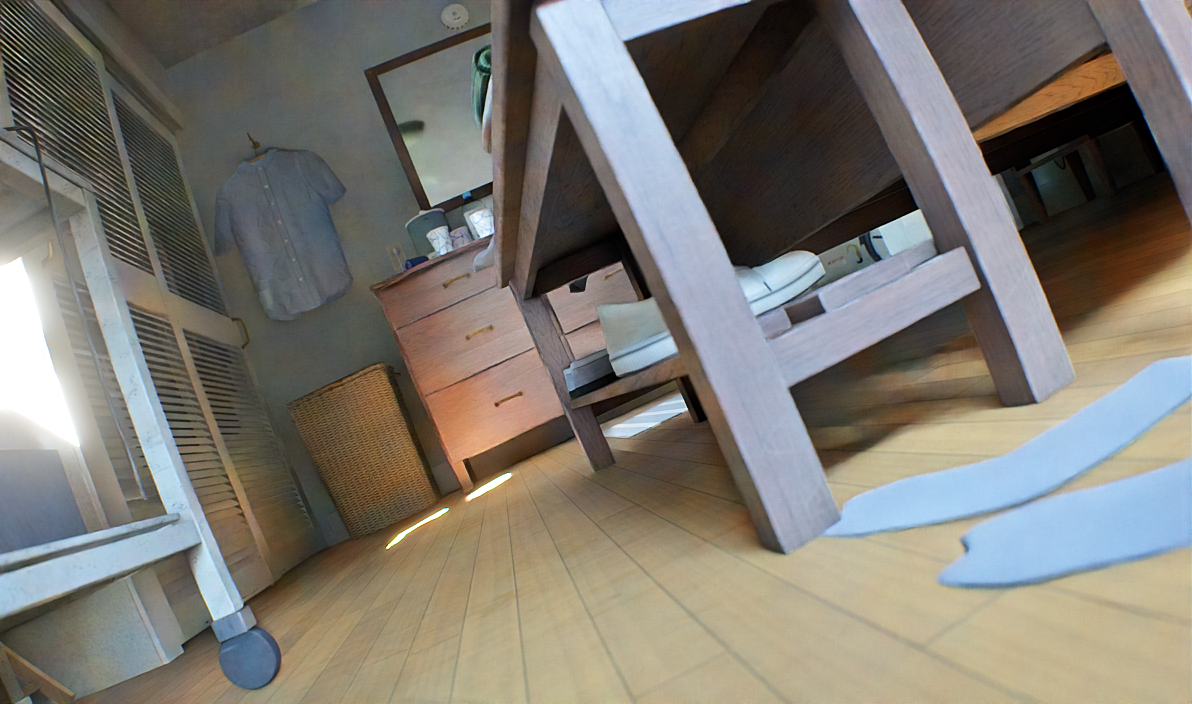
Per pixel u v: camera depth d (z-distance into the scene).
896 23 0.530
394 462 2.766
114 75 2.523
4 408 1.305
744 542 0.556
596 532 0.866
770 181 1.001
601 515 0.966
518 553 0.954
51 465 0.622
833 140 0.810
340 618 1.028
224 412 2.498
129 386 0.765
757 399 0.486
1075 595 0.253
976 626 0.273
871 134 0.736
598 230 1.410
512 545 1.041
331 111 3.234
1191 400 0.358
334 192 3.060
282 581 2.224
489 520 1.477
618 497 1.051
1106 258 1.004
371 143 3.243
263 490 2.566
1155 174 2.126
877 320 0.515
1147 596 0.223
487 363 2.762
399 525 2.497
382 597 1.065
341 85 3.251
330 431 2.737
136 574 1.340
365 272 3.188
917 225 3.254
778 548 0.489
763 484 0.481
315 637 0.950
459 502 2.343
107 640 1.291
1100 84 1.154
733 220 1.179
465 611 0.743
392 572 1.310
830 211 0.885
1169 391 0.379
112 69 2.483
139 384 0.767
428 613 0.810
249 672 0.756
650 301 0.802
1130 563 0.250
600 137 0.490
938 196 0.536
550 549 0.886
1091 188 2.465
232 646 0.756
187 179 3.113
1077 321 0.709
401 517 2.758
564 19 0.495
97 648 1.286
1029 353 0.517
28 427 1.309
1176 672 0.178
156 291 2.168
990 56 0.530
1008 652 0.243
